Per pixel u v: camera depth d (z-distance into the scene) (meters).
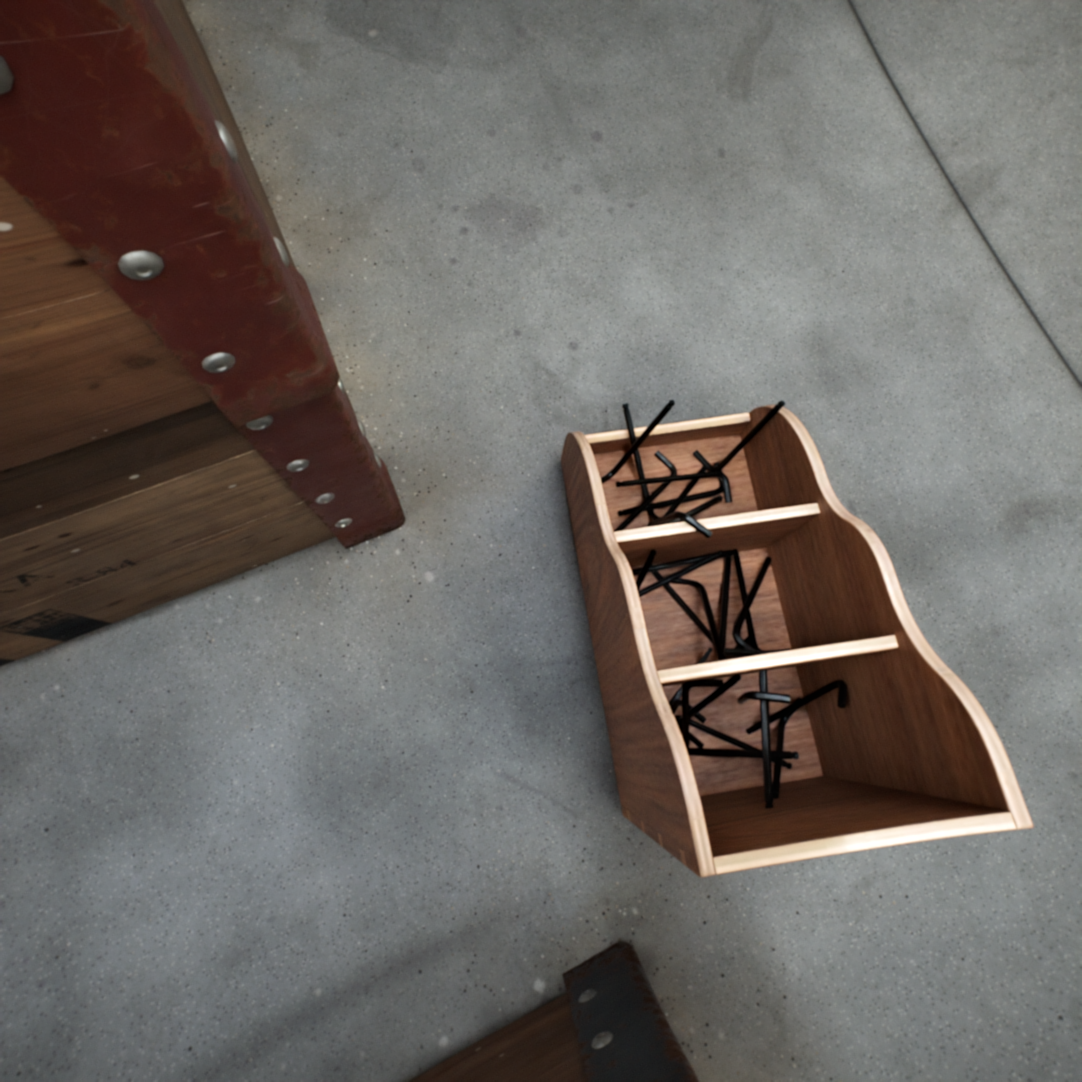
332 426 0.623
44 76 0.285
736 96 1.136
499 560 0.947
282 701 0.894
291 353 0.494
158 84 0.299
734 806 0.744
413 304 1.029
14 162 0.308
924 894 0.877
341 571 0.935
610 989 0.747
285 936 0.835
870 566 0.693
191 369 0.468
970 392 1.035
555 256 1.058
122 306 0.400
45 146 0.306
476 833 0.868
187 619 0.912
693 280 1.058
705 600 0.877
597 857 0.868
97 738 0.876
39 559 0.644
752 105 1.133
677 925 0.856
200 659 0.902
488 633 0.924
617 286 1.051
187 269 0.389
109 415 0.485
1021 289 1.076
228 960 0.828
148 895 0.840
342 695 0.899
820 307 1.057
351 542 0.922
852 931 0.864
